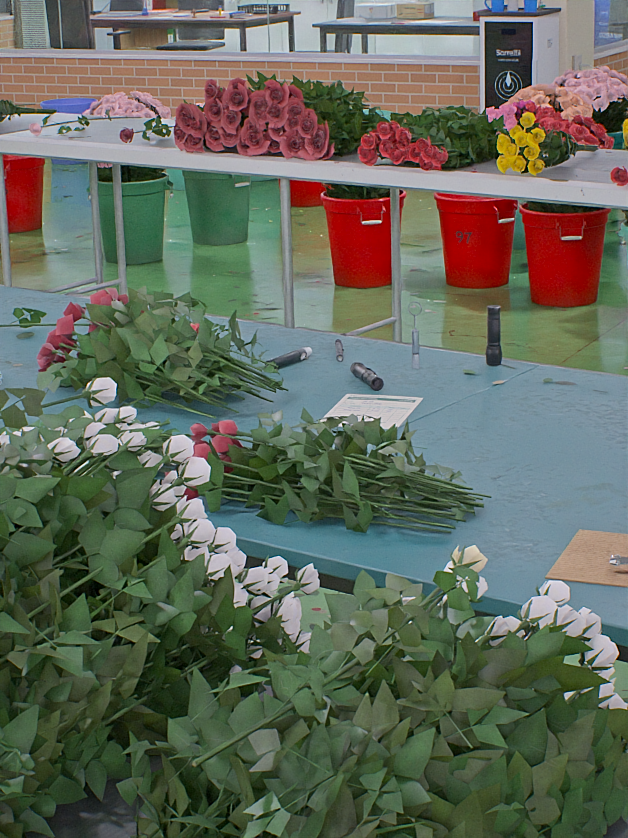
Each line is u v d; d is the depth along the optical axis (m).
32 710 1.807
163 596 2.014
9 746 1.799
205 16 14.240
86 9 13.857
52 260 8.815
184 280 8.269
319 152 5.853
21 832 1.779
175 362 3.338
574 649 1.847
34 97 13.021
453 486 2.746
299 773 1.606
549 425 3.207
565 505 2.796
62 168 11.755
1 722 1.824
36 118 7.246
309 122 5.848
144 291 3.603
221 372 3.363
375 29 12.944
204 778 1.701
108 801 1.887
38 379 2.167
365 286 7.988
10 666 1.916
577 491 2.858
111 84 12.686
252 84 6.274
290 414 3.322
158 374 3.362
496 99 10.699
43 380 2.160
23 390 2.076
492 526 2.715
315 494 2.753
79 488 2.048
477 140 5.823
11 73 13.059
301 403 3.390
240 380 3.455
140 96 9.608
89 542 2.038
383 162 5.814
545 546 2.627
